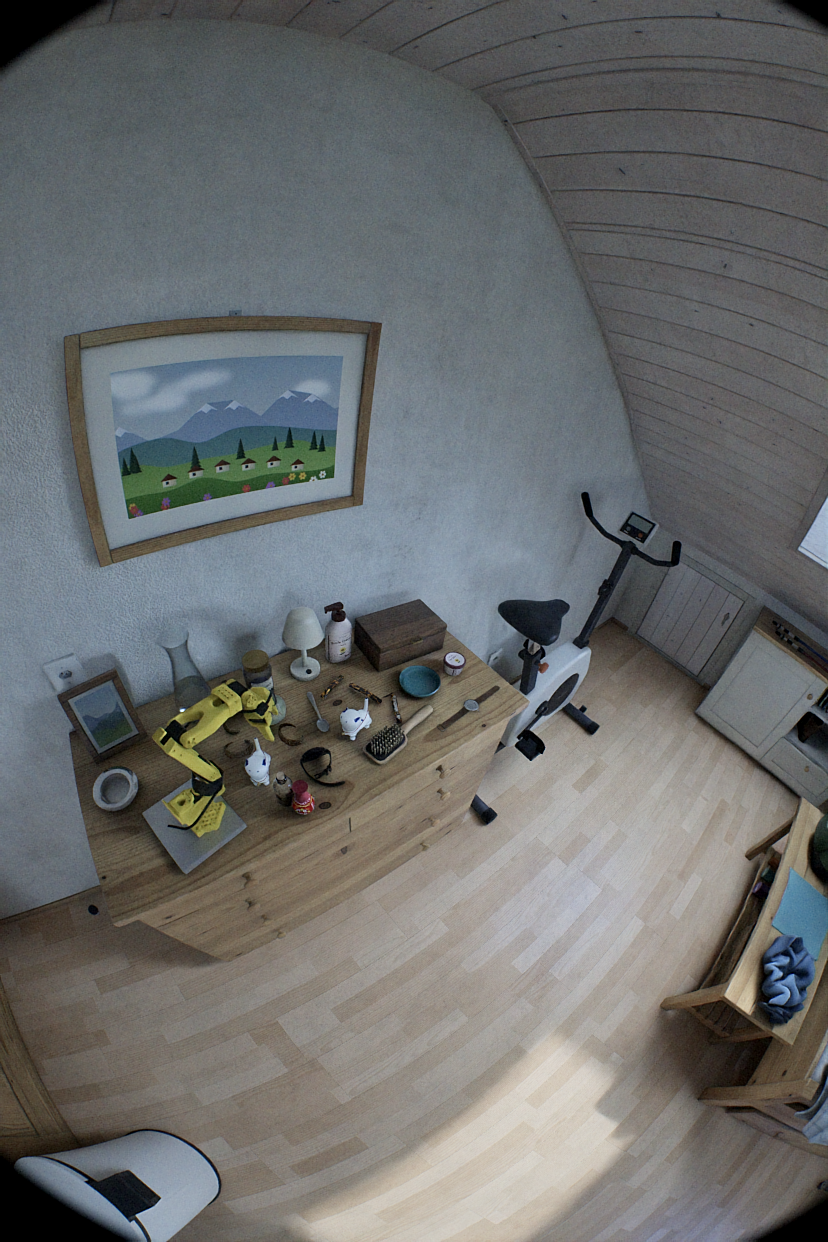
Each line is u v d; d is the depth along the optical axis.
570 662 1.810
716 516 1.868
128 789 0.684
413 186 0.576
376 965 1.127
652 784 1.937
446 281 0.783
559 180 0.661
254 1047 0.776
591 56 0.229
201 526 0.756
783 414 0.932
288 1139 0.504
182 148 0.292
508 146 0.588
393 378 0.870
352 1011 0.970
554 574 1.987
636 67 0.223
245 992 0.935
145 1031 0.677
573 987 1.107
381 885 1.388
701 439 1.403
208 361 0.585
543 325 1.041
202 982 0.915
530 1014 1.019
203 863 0.617
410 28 0.206
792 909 0.936
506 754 2.001
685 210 0.545
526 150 0.597
